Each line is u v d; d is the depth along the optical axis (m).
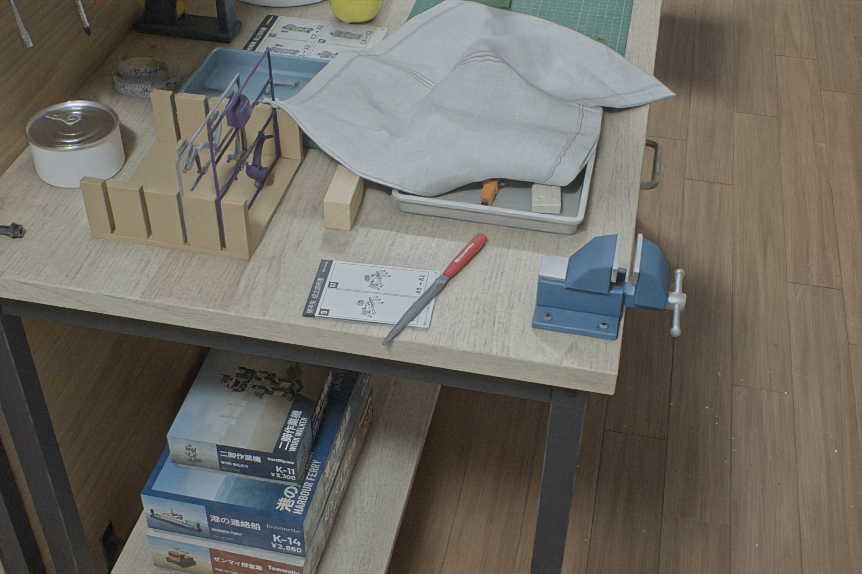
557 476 0.983
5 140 1.067
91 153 1.032
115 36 1.260
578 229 1.013
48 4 1.108
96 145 1.031
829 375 1.904
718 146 2.451
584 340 0.899
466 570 1.587
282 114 1.052
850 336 1.981
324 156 1.098
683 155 2.421
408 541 1.623
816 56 2.777
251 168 1.019
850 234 2.213
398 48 1.259
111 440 1.413
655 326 1.993
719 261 2.139
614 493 1.699
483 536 1.633
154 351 1.509
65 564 1.247
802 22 2.917
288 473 1.244
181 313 0.930
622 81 1.208
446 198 1.042
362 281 0.949
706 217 2.248
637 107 1.180
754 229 2.220
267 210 1.018
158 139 1.102
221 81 1.201
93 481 1.377
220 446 1.237
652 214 2.253
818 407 1.845
